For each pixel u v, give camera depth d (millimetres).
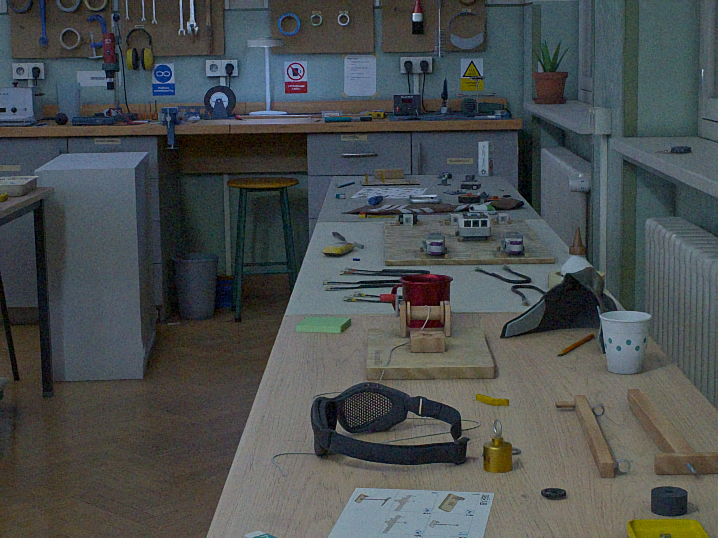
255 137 6646
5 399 4921
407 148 6050
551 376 2030
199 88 6720
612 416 1811
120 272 5127
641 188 3960
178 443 4344
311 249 3312
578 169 4998
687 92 3917
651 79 3913
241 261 6197
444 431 1755
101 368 5175
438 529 1402
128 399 4893
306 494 1519
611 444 1687
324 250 3196
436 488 1532
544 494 1492
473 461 1628
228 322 6214
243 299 6765
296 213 6805
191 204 6805
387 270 2963
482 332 2343
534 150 6340
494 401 1873
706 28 3807
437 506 1471
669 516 1430
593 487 1527
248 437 1742
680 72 3909
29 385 5119
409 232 3486
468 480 1558
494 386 1978
